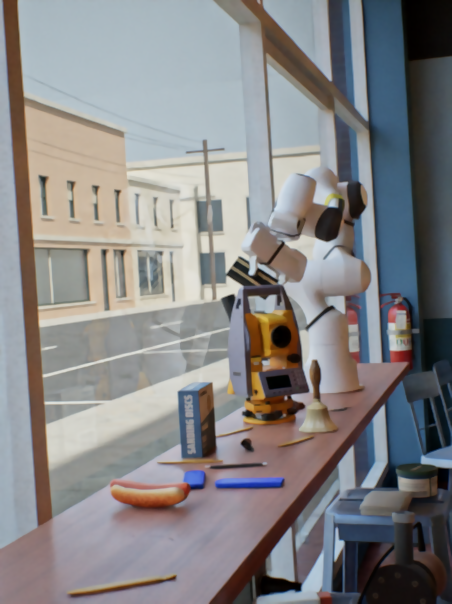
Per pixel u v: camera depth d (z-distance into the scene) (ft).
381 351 18.754
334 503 8.543
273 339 7.118
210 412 6.220
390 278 18.724
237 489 5.002
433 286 19.475
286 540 10.177
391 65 18.543
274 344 7.028
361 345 18.942
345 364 8.716
